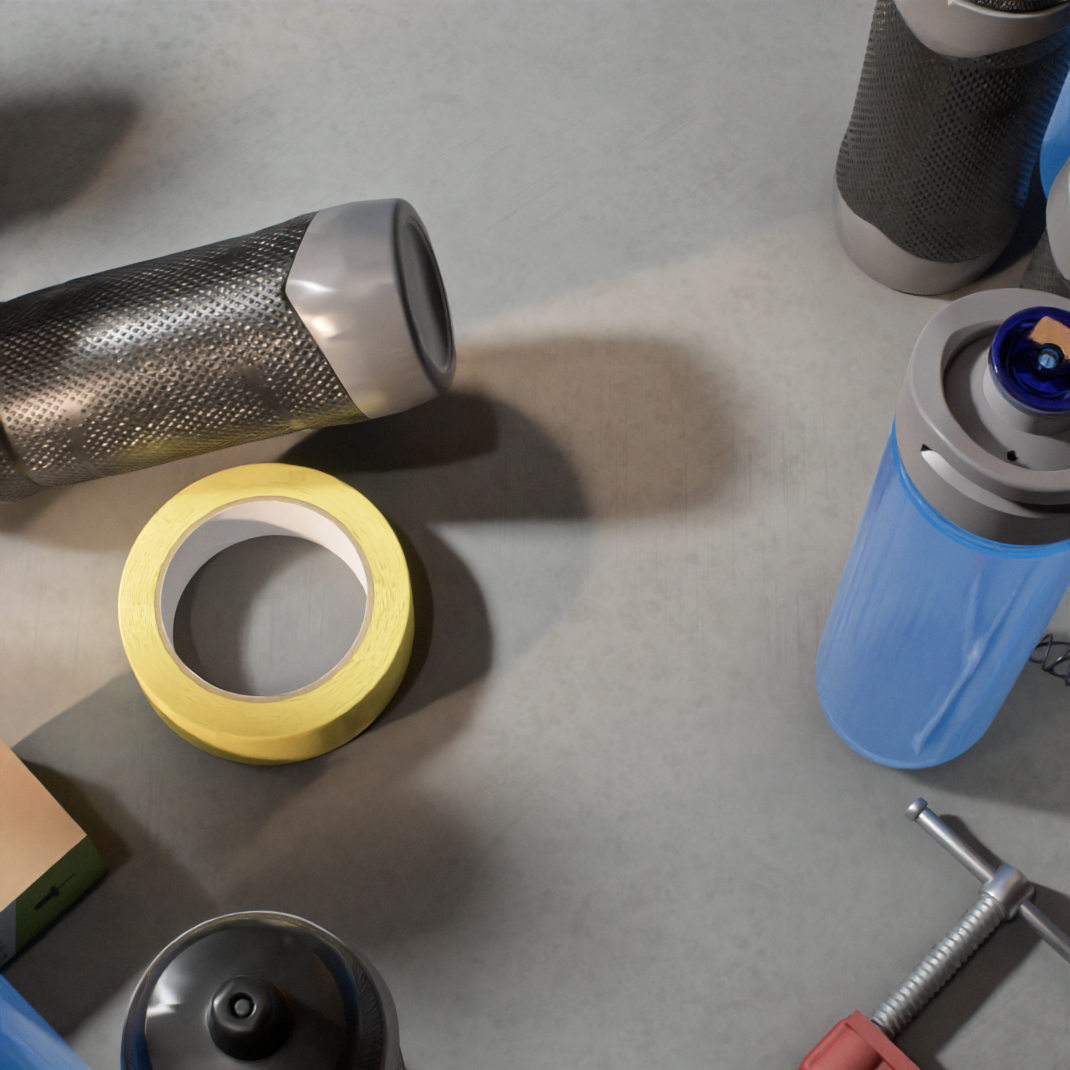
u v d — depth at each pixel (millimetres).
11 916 773
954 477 614
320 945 597
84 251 917
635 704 842
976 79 773
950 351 620
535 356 899
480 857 819
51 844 772
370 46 958
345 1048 584
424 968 802
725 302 910
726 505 874
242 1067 579
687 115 945
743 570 864
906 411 623
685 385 895
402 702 842
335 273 780
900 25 777
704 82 952
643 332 904
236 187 930
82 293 811
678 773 832
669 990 800
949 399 620
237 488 842
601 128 942
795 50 959
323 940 601
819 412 890
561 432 886
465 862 818
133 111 944
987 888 798
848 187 878
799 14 966
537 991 799
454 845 820
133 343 795
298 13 965
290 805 826
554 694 843
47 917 801
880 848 821
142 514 871
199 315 790
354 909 811
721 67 955
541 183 931
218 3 967
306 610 856
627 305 909
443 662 848
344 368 787
